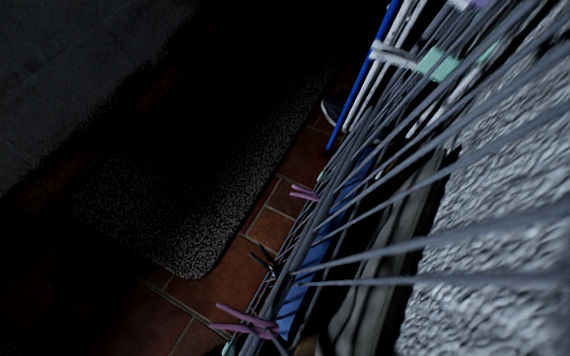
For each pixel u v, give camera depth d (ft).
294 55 3.541
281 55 3.552
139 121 3.156
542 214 0.203
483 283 0.296
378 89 3.278
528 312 0.576
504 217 0.229
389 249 0.383
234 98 3.258
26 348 2.185
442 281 0.346
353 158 1.297
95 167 2.893
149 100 3.294
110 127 3.123
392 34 1.501
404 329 1.088
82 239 2.554
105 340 2.192
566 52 0.295
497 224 0.233
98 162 2.920
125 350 2.156
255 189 2.707
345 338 1.253
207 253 2.433
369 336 1.115
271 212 2.615
